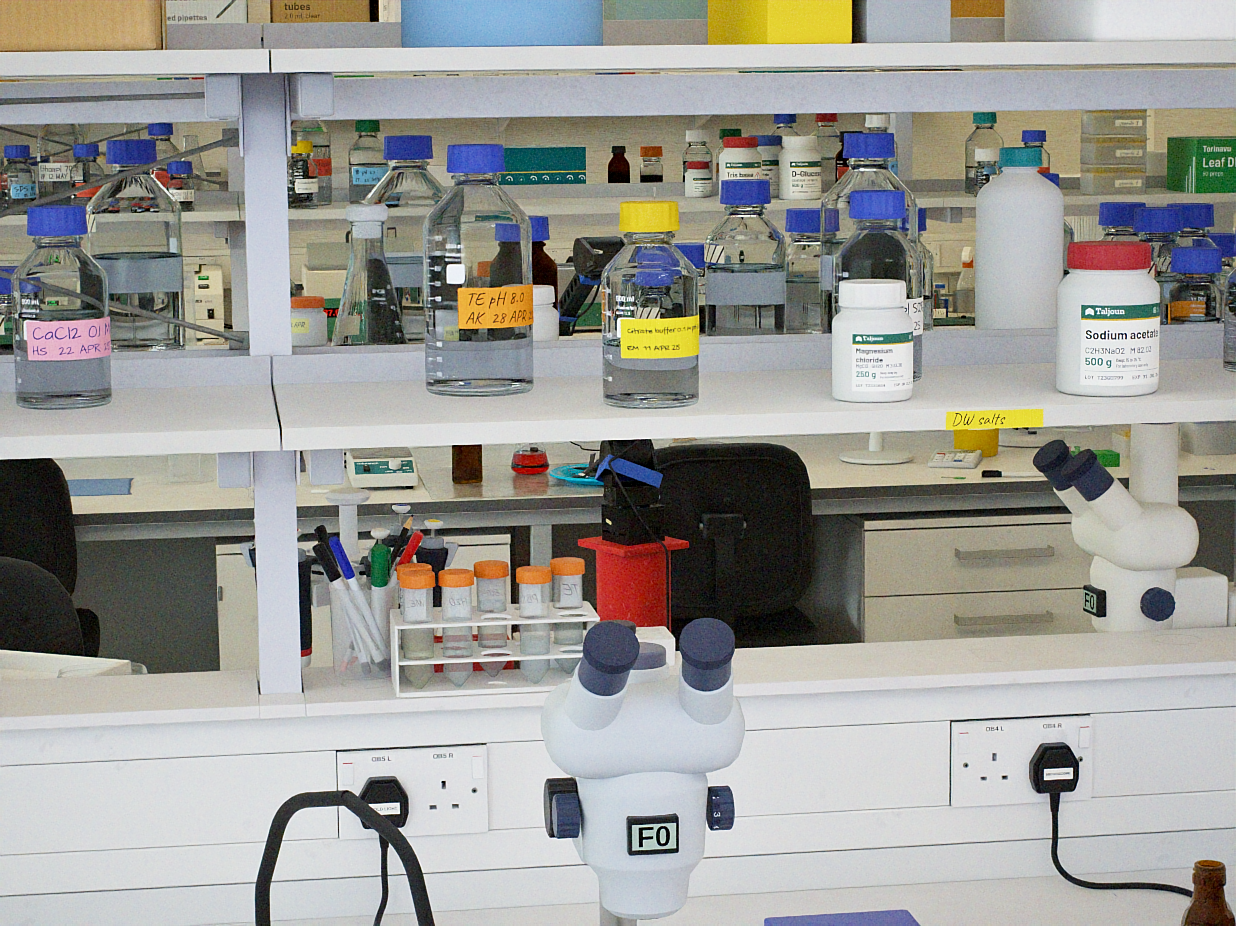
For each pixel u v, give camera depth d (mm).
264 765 2563
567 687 2055
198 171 8398
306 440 2213
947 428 2295
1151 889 2654
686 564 5145
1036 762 2656
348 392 2453
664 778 2029
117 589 5799
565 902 2628
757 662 2686
